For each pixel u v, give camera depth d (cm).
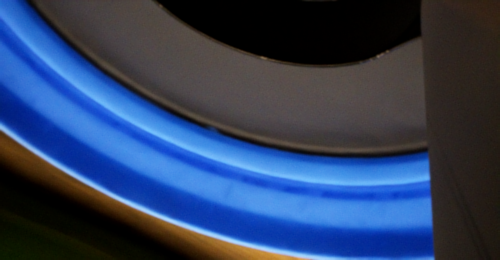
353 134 20.7
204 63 19.7
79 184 30.2
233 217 22.4
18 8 19.4
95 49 21.0
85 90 21.3
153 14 18.5
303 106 20.1
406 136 20.1
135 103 21.9
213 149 22.4
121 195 21.8
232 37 15.8
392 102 18.8
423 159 19.9
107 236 30.8
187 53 19.5
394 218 20.7
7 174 31.6
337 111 19.9
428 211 20.0
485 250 5.0
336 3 16.0
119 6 18.7
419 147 20.2
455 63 5.1
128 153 22.3
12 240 27.5
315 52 15.4
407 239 20.1
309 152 22.1
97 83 21.4
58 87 21.2
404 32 13.7
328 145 21.7
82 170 21.4
